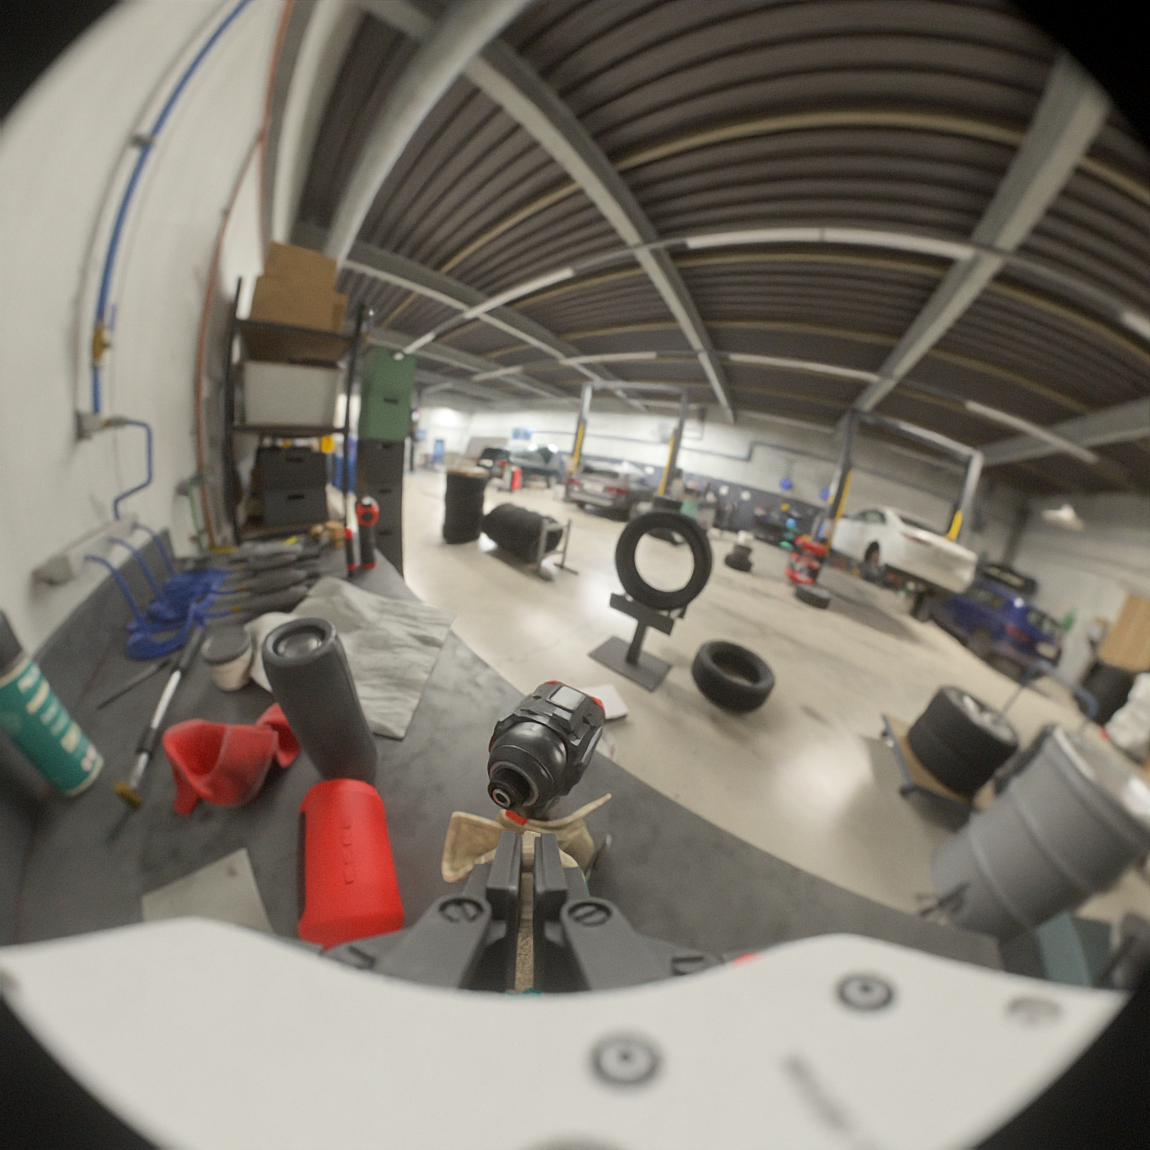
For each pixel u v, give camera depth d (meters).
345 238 1.806
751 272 2.734
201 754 0.130
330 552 0.739
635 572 1.931
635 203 1.996
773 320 3.599
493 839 0.169
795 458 8.295
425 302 5.070
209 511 0.830
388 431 1.646
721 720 1.450
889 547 3.187
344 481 1.399
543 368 9.473
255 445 2.167
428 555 3.148
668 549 5.447
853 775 0.972
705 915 0.142
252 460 2.009
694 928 0.132
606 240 2.925
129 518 0.229
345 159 1.130
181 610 0.289
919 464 5.543
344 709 0.191
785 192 1.297
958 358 1.730
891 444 5.088
